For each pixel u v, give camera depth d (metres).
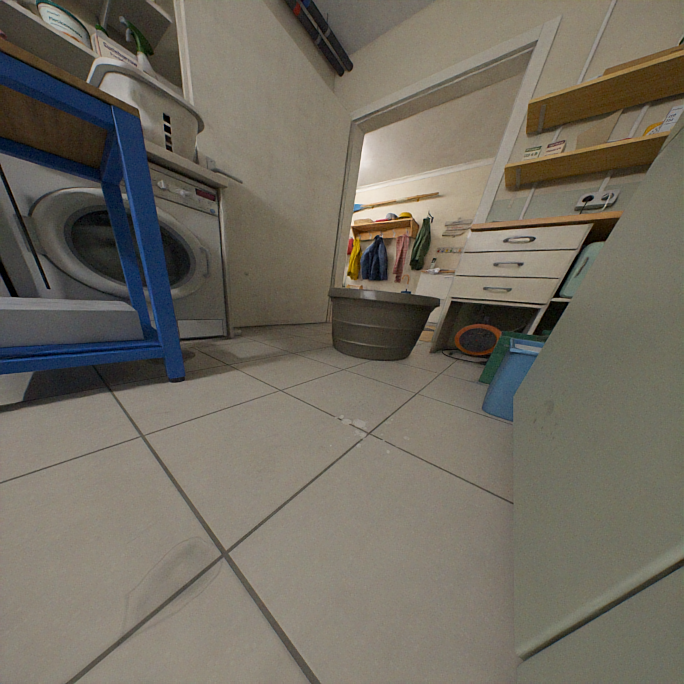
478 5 1.127
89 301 0.623
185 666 0.162
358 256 3.509
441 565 0.241
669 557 0.080
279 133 1.251
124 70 0.650
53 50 0.740
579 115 1.003
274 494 0.305
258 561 0.229
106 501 0.273
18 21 0.662
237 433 0.424
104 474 0.310
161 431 0.408
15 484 0.283
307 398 0.594
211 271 0.930
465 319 1.531
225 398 0.551
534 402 0.332
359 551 0.247
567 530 0.135
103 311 0.502
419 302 0.869
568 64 1.013
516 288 0.995
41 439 0.361
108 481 0.300
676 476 0.090
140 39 0.851
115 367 0.668
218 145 1.059
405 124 2.075
